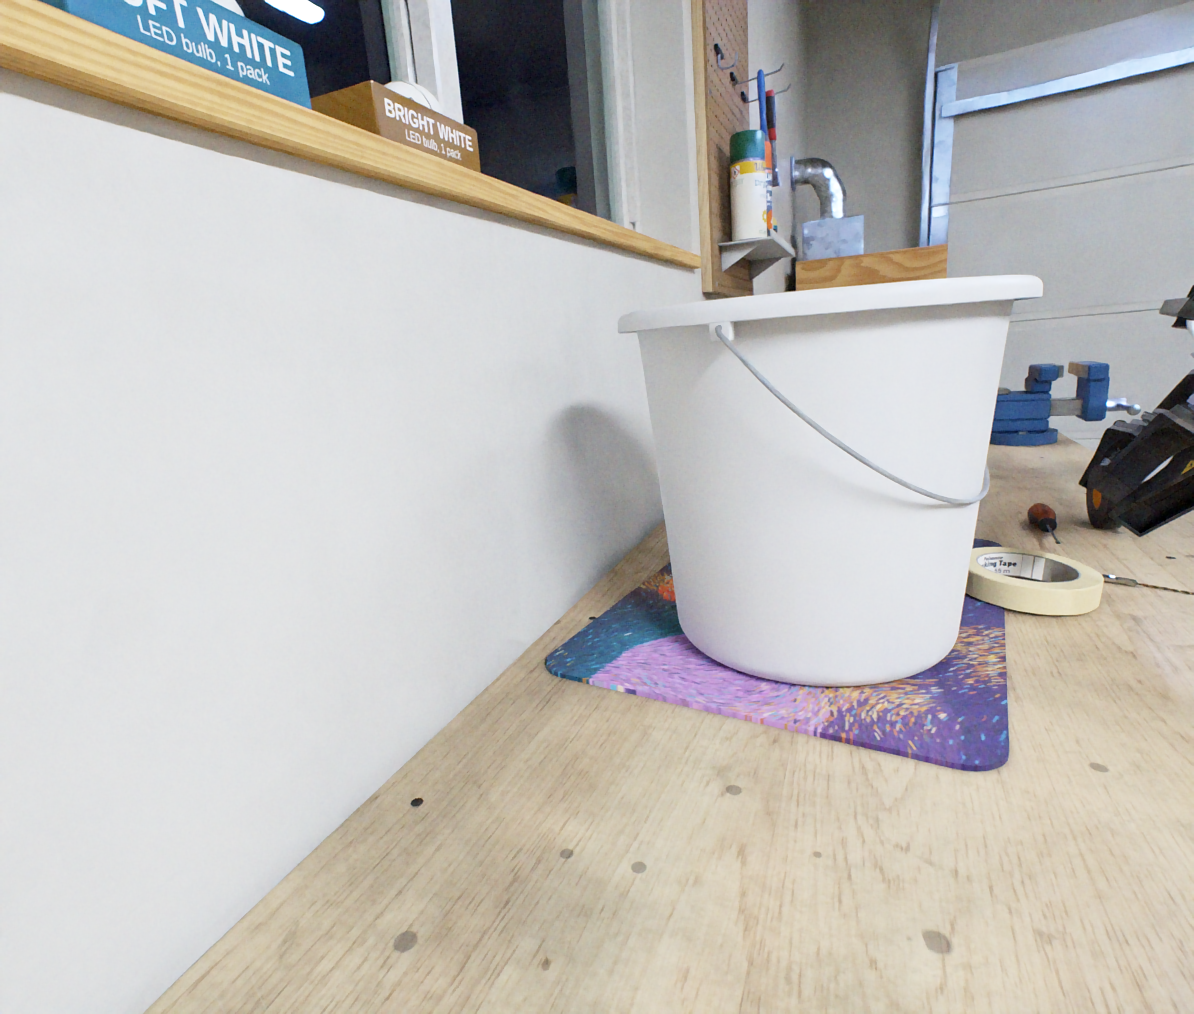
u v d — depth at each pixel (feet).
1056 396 9.606
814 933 0.958
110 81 0.877
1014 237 9.371
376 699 1.444
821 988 0.880
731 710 1.520
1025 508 2.907
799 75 9.092
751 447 1.437
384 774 1.472
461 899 1.070
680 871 1.089
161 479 0.995
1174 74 8.392
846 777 1.280
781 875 1.064
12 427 0.824
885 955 0.918
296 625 1.237
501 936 0.996
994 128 9.183
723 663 1.694
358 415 1.378
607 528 2.693
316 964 0.978
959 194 9.522
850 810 1.193
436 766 1.426
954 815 1.161
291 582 1.225
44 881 0.870
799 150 9.278
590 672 1.754
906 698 1.505
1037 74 8.882
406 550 1.530
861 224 7.974
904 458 1.367
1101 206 8.925
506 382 1.932
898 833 1.130
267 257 1.161
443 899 1.073
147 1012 0.935
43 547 0.856
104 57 0.870
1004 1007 0.844
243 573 1.130
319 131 1.200
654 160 3.840
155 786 0.997
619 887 1.067
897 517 1.406
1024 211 9.259
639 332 1.681
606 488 2.675
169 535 1.008
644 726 1.510
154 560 0.988
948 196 9.563
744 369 1.392
